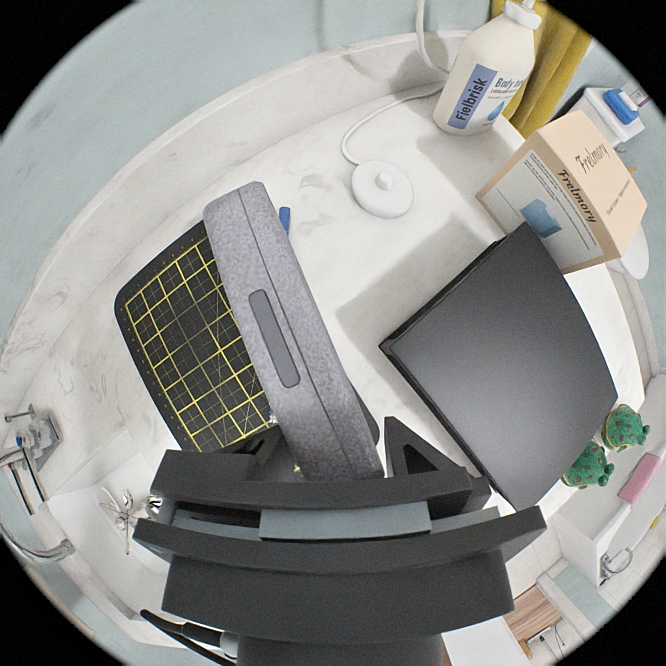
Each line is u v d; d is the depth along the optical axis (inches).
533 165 6.38
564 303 7.40
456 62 6.36
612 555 28.15
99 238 7.91
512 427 7.34
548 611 42.53
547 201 6.91
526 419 7.35
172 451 2.99
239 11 3.63
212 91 6.33
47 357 10.05
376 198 9.48
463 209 10.16
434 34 6.73
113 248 9.03
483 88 6.77
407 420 10.03
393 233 10.13
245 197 3.89
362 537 2.17
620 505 27.23
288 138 10.20
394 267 10.11
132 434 10.00
